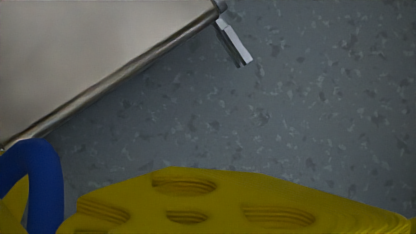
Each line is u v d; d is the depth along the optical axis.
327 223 0.070
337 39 0.204
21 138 0.166
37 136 0.167
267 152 0.201
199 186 0.080
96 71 0.167
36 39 0.166
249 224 0.069
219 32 0.187
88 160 0.196
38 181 0.093
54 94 0.166
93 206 0.074
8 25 0.165
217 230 0.068
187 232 0.067
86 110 0.196
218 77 0.200
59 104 0.166
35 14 0.166
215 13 0.171
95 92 0.168
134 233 0.067
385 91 0.205
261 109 0.201
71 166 0.195
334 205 0.078
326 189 0.203
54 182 0.093
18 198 0.146
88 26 0.167
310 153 0.202
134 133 0.197
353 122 0.204
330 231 0.068
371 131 0.204
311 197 0.080
